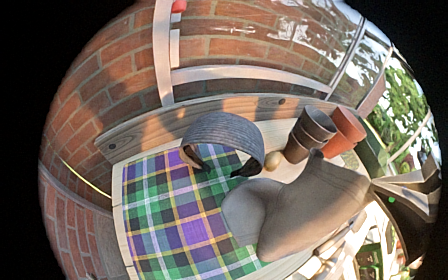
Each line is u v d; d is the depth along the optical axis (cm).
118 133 18.2
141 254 16.6
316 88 37.3
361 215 28.6
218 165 28.9
